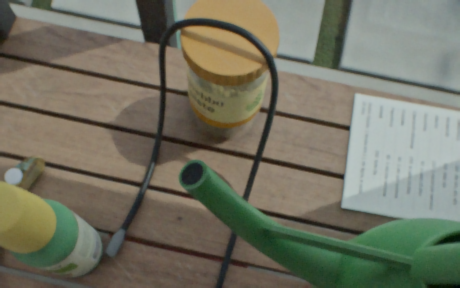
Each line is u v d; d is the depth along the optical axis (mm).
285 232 288
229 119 411
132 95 471
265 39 343
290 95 474
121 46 487
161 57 377
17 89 471
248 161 453
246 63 337
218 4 351
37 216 279
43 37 489
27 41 487
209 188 235
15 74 476
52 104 467
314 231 434
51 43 487
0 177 444
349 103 472
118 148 455
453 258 239
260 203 441
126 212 436
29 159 422
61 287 416
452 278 239
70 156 451
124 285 417
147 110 467
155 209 438
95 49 486
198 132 461
